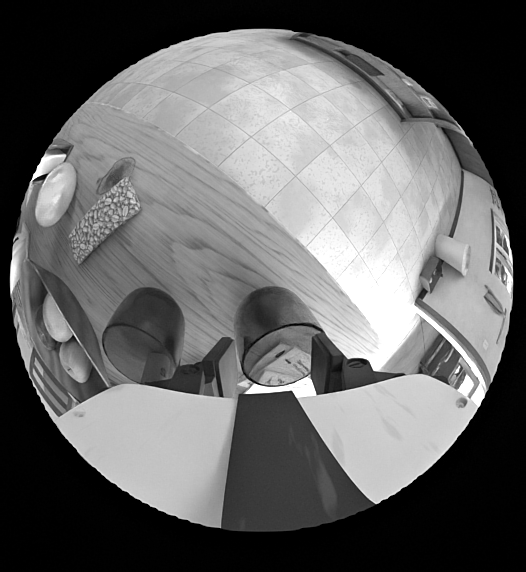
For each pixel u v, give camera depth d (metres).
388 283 1.277
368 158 0.869
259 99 0.637
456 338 0.846
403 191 0.998
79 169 0.102
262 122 0.711
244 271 0.207
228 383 0.089
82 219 0.125
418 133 0.769
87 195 0.126
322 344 0.092
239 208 0.180
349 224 1.022
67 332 0.126
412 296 1.444
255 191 0.862
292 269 0.217
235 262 0.201
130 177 0.139
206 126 0.668
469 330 0.711
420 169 0.940
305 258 0.215
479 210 0.725
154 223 0.167
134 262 0.176
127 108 0.433
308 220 0.969
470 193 0.884
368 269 1.176
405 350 1.874
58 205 0.078
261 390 0.279
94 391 0.172
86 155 0.098
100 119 0.074
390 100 0.569
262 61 0.454
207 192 0.167
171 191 0.158
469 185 0.866
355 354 0.312
